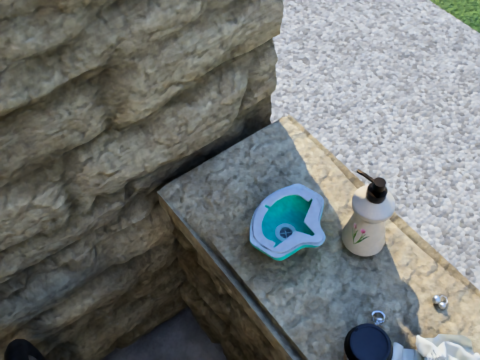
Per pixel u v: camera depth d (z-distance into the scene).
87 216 1.013
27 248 0.980
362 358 0.764
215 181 1.071
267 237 0.985
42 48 0.725
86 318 1.265
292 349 0.895
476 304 0.923
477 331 0.896
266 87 1.097
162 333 1.519
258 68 1.047
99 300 1.214
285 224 1.000
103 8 0.769
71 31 0.738
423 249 0.995
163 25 0.823
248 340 1.134
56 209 0.943
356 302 0.928
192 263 1.221
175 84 0.921
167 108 0.973
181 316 1.547
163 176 1.104
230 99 1.025
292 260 0.974
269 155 1.107
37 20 0.709
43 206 0.921
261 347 1.073
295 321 0.909
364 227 0.916
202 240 1.009
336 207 1.036
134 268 1.243
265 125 1.206
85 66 0.785
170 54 0.867
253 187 1.063
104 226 1.086
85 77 0.821
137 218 1.114
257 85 1.082
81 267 1.090
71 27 0.736
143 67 0.853
